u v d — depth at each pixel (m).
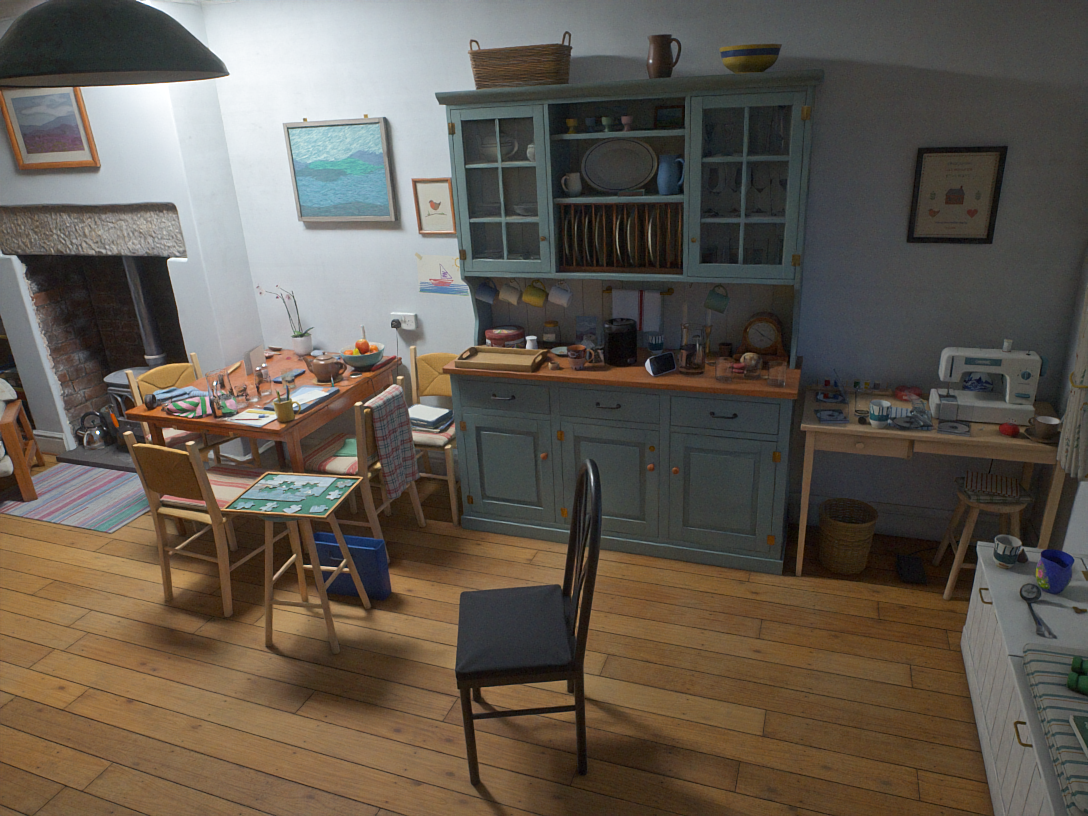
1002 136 2.939
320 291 4.304
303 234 4.205
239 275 4.340
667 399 3.288
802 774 2.386
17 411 4.465
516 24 3.412
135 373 4.858
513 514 3.793
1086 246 2.974
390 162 3.856
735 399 3.184
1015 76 2.855
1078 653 2.050
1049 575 2.401
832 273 3.339
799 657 2.892
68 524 4.148
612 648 2.996
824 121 3.133
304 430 3.524
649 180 3.367
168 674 2.971
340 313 4.312
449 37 3.535
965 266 3.149
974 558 3.441
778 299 3.423
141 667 3.017
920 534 3.607
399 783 2.431
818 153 3.185
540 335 3.893
